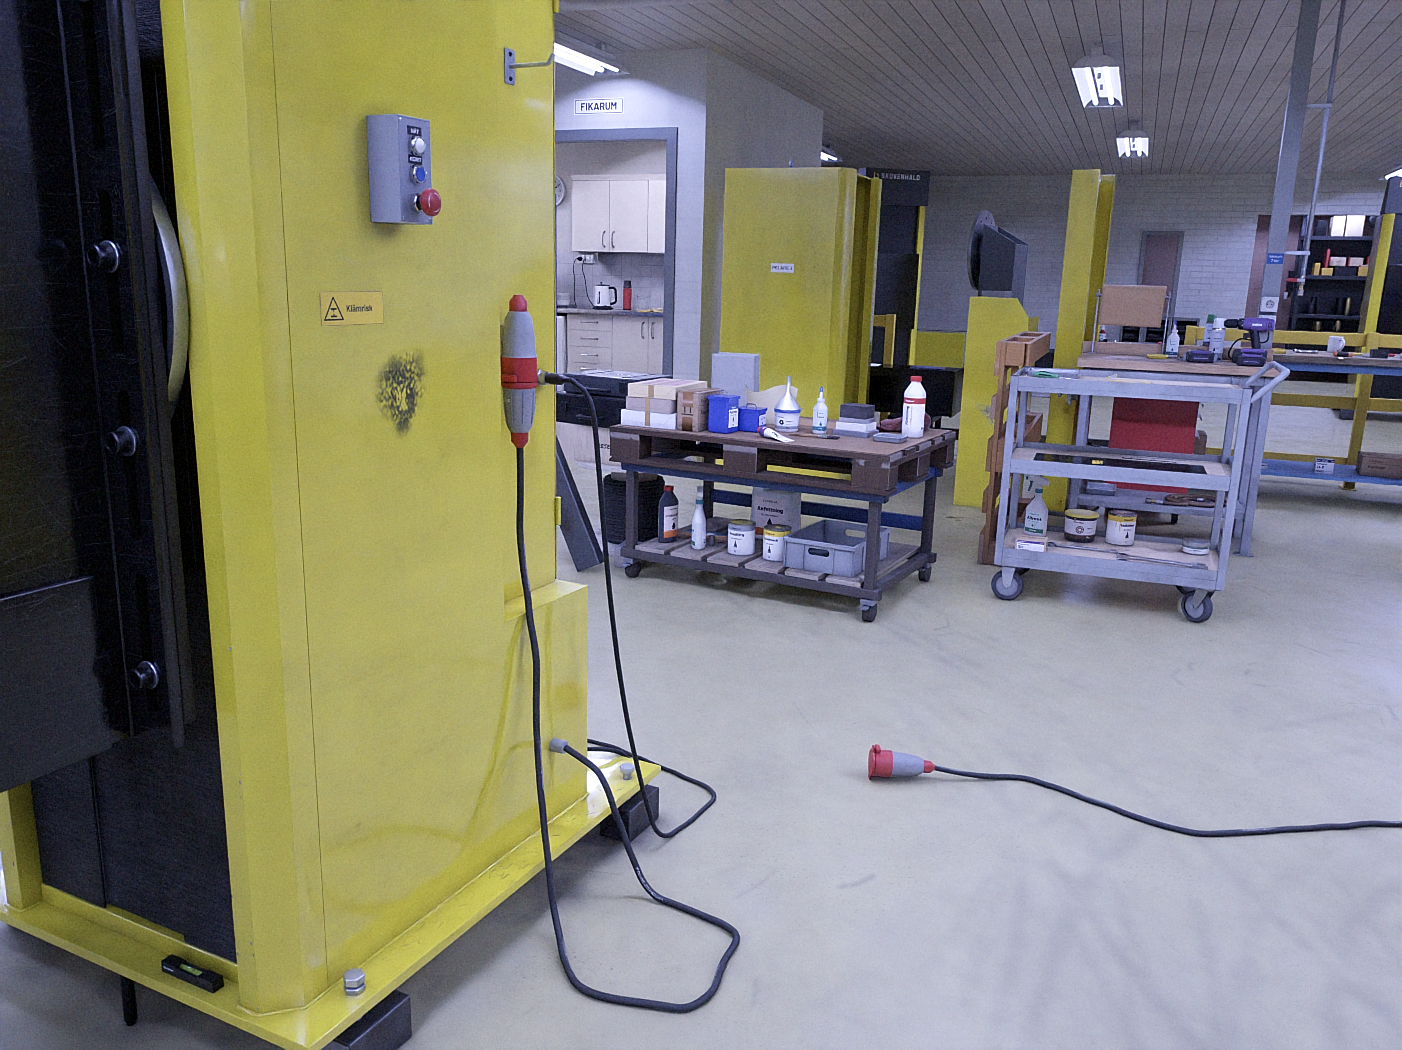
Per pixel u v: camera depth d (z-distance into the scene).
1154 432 5.844
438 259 1.775
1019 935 2.172
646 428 4.391
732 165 7.428
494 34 1.830
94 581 1.488
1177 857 2.483
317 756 1.670
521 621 2.119
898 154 12.438
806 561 4.248
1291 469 6.698
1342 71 7.026
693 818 2.585
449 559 1.897
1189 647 3.922
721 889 2.307
